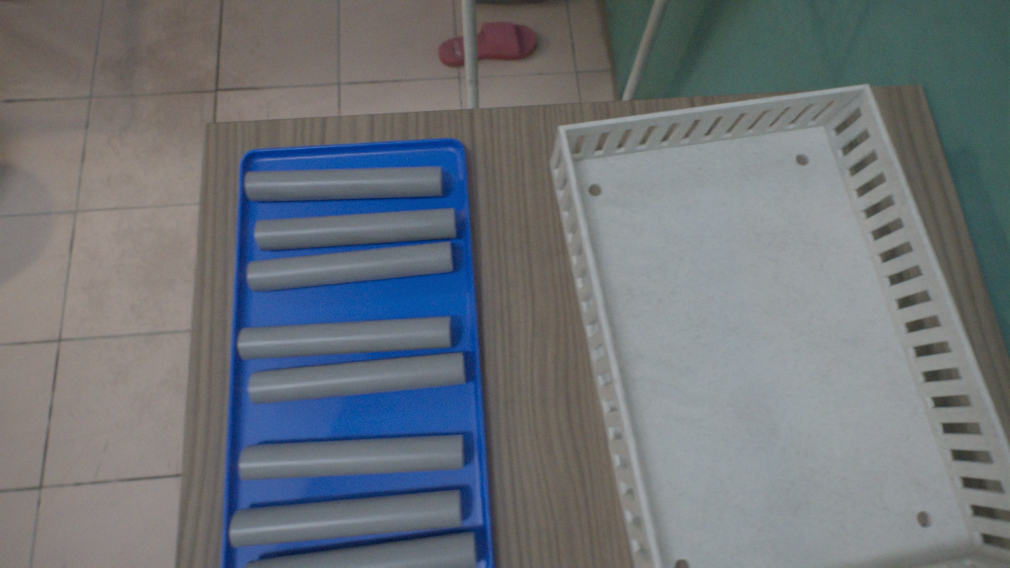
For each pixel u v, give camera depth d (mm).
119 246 1222
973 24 412
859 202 411
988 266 414
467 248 398
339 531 332
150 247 1223
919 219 363
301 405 369
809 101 393
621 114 439
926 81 458
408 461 343
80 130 1292
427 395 373
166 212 1246
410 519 334
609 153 419
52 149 1277
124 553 1062
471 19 826
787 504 362
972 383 341
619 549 356
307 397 356
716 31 824
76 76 1329
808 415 378
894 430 377
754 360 387
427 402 372
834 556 355
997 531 340
